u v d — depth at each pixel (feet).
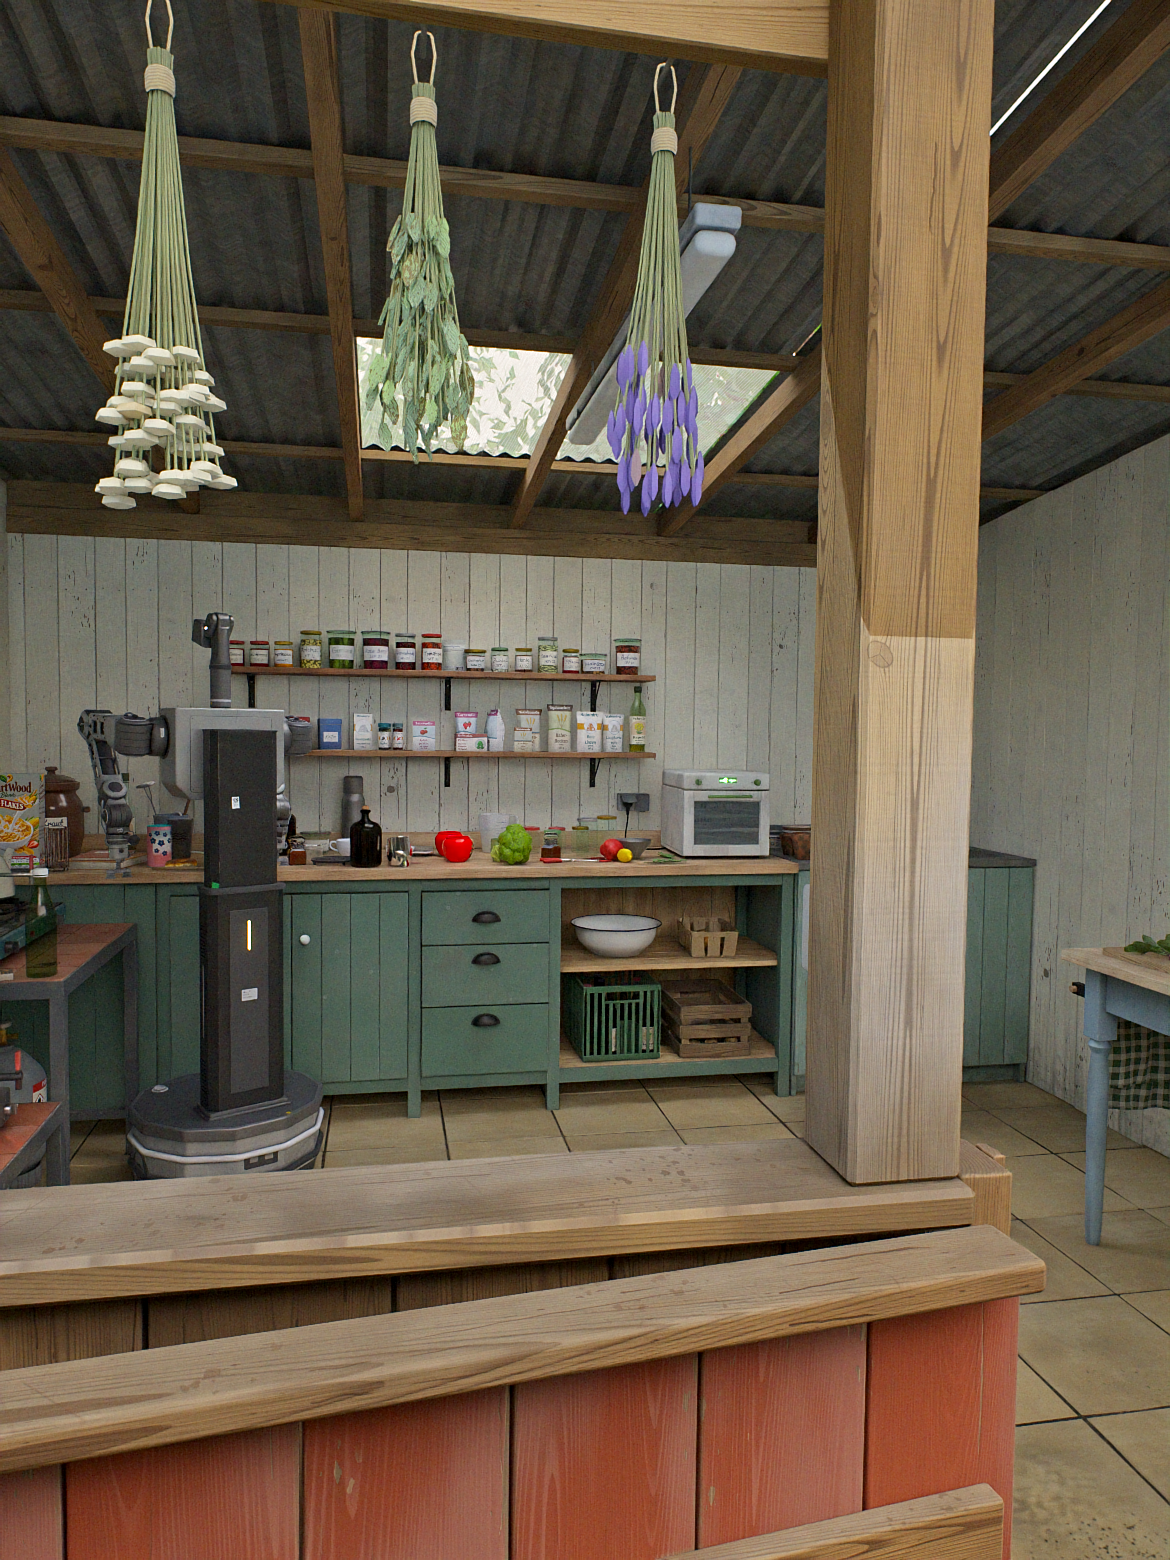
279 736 10.482
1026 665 13.675
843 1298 2.171
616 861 12.733
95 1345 2.242
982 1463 2.454
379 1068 12.002
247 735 9.891
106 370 8.944
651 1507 2.206
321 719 13.089
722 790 14.122
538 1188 2.492
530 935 12.252
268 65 5.863
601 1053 12.755
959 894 2.517
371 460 11.992
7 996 8.412
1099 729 12.283
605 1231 2.341
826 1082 2.636
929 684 2.474
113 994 11.419
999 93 6.118
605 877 12.454
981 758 14.697
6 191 6.414
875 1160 2.512
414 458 2.832
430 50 5.757
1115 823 12.012
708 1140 11.607
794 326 9.007
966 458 2.462
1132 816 11.740
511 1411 2.129
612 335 8.341
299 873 11.618
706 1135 11.751
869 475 2.427
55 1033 8.495
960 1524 2.356
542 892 12.252
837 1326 2.170
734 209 5.518
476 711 13.901
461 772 13.906
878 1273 2.257
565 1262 2.432
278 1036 10.169
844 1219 2.450
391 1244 2.252
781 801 14.776
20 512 12.688
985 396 10.512
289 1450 1.980
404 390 2.704
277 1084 10.185
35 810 11.395
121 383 9.252
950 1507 2.365
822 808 2.663
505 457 12.347
